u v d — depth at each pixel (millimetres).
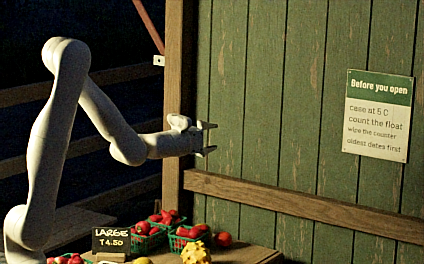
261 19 2730
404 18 2468
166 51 2874
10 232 2034
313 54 2653
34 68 9349
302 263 2818
